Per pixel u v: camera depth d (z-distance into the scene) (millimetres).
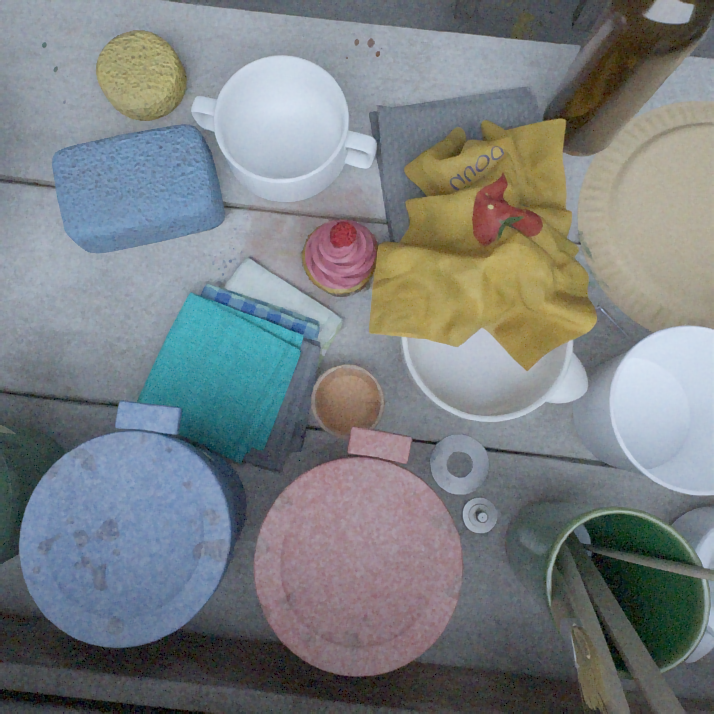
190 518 328
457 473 445
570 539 410
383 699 358
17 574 435
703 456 410
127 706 374
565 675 425
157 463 330
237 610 431
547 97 489
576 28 1472
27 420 451
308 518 328
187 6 500
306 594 322
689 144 471
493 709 363
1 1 501
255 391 436
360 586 323
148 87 460
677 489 356
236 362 438
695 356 409
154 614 318
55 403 456
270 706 348
